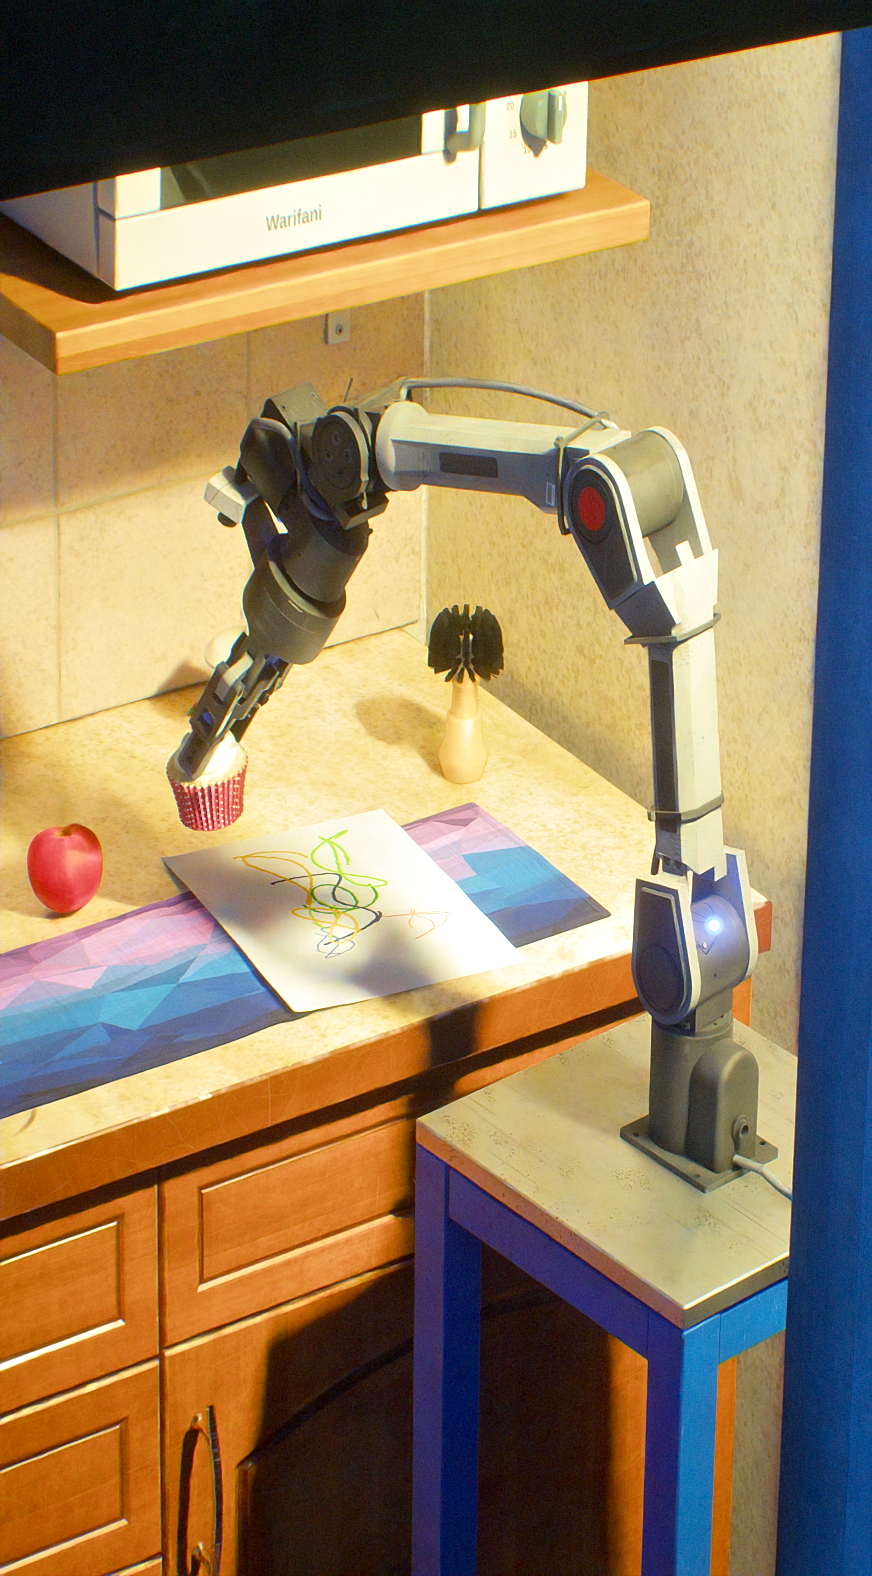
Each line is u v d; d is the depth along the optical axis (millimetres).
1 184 1068
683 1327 3077
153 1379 3370
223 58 1085
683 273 3623
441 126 3435
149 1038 3365
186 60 1079
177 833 3668
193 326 3328
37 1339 3290
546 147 3506
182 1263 3356
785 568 3572
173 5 1072
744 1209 3187
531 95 3470
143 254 3294
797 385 3516
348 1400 3506
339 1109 3411
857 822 1449
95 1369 3331
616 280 3708
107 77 1066
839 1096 1484
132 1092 3298
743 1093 3213
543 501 3182
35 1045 3348
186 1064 3338
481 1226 3242
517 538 3910
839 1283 1503
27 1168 3212
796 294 3496
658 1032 3220
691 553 3169
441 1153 3259
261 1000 3424
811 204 3459
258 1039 3376
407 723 3872
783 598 3581
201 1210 3357
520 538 3906
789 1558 1558
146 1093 3297
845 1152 1486
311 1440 3491
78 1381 3324
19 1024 3371
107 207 3278
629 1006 3575
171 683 3899
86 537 3798
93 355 3279
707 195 3576
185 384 3818
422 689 3934
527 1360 3615
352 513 3329
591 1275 3149
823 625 1446
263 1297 3416
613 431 3176
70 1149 3232
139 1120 3266
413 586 4040
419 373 3975
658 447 3151
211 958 3475
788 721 3605
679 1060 3214
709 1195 3202
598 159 3701
